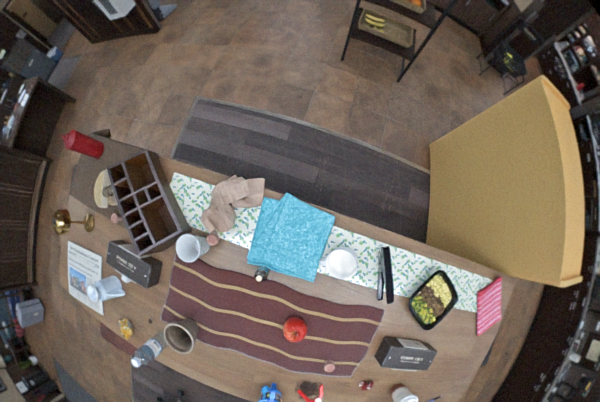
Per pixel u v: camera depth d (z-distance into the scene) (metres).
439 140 1.467
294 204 0.680
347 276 0.623
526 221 0.636
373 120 1.648
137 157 0.628
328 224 0.667
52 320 1.554
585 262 0.870
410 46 1.336
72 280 0.673
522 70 1.167
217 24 1.713
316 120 1.648
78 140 0.547
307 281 0.683
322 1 1.726
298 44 1.689
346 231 0.689
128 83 1.687
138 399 1.518
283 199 0.686
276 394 0.622
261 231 0.677
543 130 0.495
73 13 0.926
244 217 0.692
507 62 1.249
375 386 0.660
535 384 0.899
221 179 0.699
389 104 1.656
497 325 0.664
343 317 0.674
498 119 0.807
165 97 1.670
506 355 1.517
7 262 1.007
